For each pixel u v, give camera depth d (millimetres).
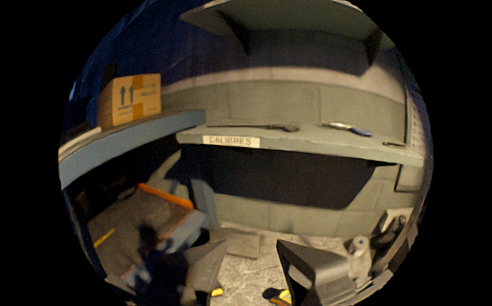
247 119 534
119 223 505
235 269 428
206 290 75
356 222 516
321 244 491
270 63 458
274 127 360
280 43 419
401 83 272
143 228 501
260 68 475
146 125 338
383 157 219
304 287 73
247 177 626
